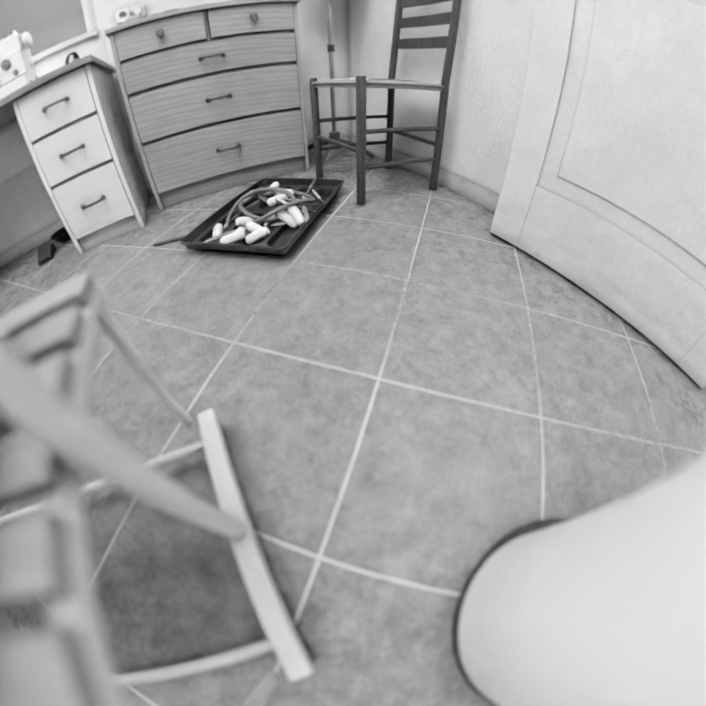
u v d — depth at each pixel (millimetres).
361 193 1025
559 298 698
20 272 1008
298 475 441
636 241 521
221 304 707
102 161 813
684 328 481
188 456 459
